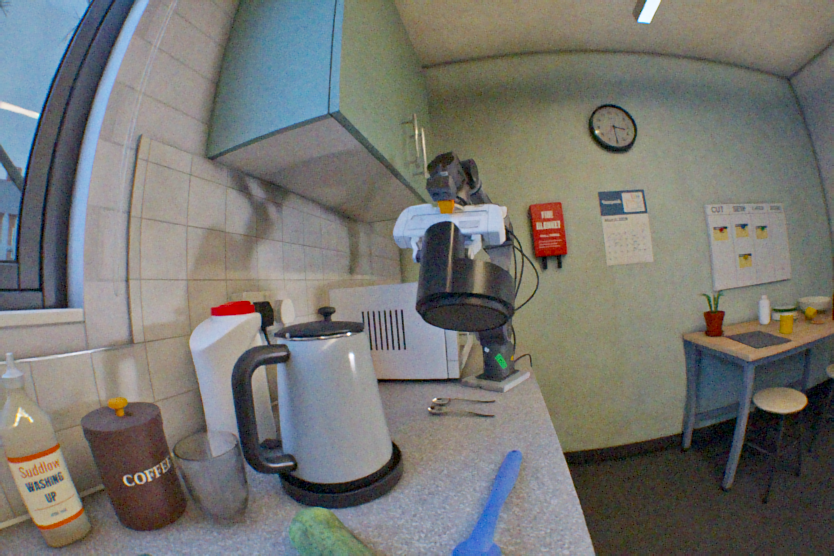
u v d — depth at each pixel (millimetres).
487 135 1724
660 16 1121
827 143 939
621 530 916
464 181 590
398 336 813
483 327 489
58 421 191
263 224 693
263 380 477
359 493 310
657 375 1465
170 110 420
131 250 356
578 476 1419
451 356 781
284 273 764
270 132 481
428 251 459
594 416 1544
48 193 259
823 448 618
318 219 950
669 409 1432
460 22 1406
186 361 443
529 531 241
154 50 352
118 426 204
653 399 1463
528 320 1652
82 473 199
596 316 1567
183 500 251
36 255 246
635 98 1516
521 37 1519
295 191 820
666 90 1461
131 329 349
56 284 278
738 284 1332
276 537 237
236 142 499
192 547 188
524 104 1677
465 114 1756
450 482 353
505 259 851
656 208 1494
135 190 360
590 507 1136
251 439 279
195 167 487
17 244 213
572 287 1603
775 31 790
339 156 631
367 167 713
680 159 1452
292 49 481
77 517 128
